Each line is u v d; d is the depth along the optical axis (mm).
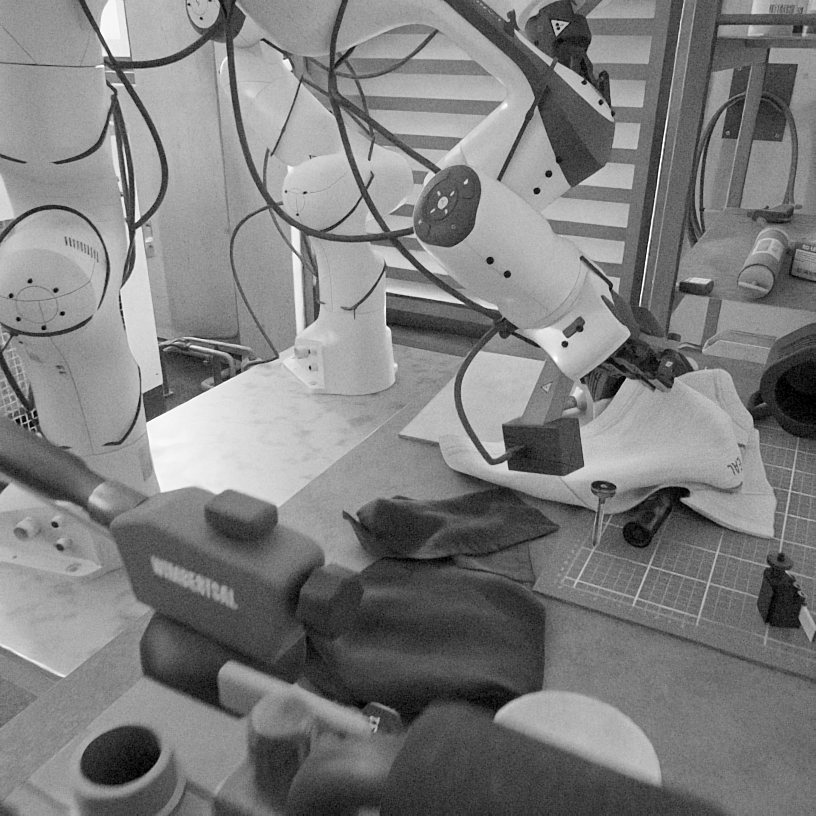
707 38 1092
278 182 2754
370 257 1252
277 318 2996
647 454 816
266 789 179
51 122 703
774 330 2398
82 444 840
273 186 2770
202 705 257
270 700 178
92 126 729
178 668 306
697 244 1588
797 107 2147
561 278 663
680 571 687
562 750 115
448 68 2400
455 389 696
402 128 2613
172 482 1070
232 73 693
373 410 1281
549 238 646
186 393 3094
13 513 888
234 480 1076
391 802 112
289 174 1164
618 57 2223
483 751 113
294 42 661
